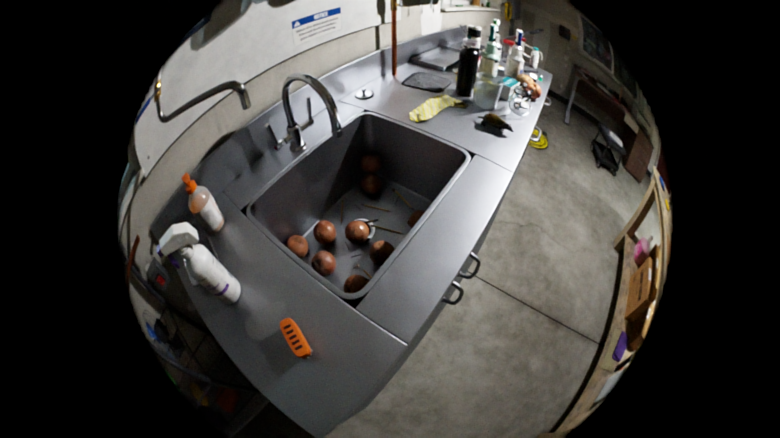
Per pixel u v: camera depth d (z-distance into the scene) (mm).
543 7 1780
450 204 631
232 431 563
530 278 1454
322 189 874
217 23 305
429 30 1132
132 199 326
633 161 1932
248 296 492
